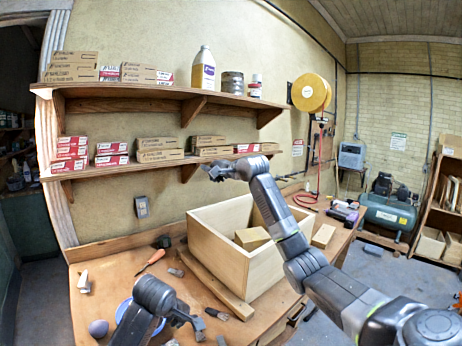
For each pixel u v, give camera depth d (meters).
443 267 1.357
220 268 0.667
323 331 1.086
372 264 1.807
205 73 0.817
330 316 0.248
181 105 0.939
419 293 1.157
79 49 0.552
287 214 0.450
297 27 1.520
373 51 2.170
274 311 0.564
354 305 0.206
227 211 0.972
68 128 0.610
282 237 0.423
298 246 0.409
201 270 0.731
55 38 0.451
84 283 0.514
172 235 1.018
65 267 1.448
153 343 0.399
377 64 2.182
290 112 1.648
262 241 0.910
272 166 1.607
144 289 0.286
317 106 1.404
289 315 0.646
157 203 0.976
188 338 0.441
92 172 0.552
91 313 0.436
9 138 1.353
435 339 0.069
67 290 1.174
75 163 0.530
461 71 1.189
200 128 1.071
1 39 0.760
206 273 0.715
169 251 0.890
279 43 1.383
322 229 1.080
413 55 1.707
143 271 0.719
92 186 0.727
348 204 1.543
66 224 0.641
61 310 0.939
